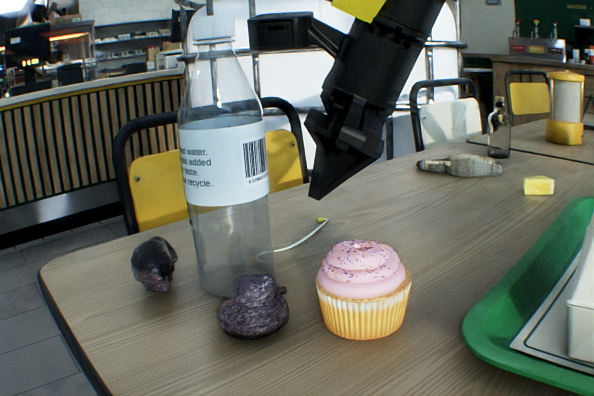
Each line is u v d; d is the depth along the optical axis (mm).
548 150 785
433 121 1248
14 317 1719
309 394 242
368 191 593
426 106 1217
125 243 467
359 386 245
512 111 2184
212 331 307
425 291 342
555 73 806
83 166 2712
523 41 3690
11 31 2449
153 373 261
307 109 1525
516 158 731
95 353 279
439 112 1268
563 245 377
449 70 1505
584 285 215
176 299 351
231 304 293
